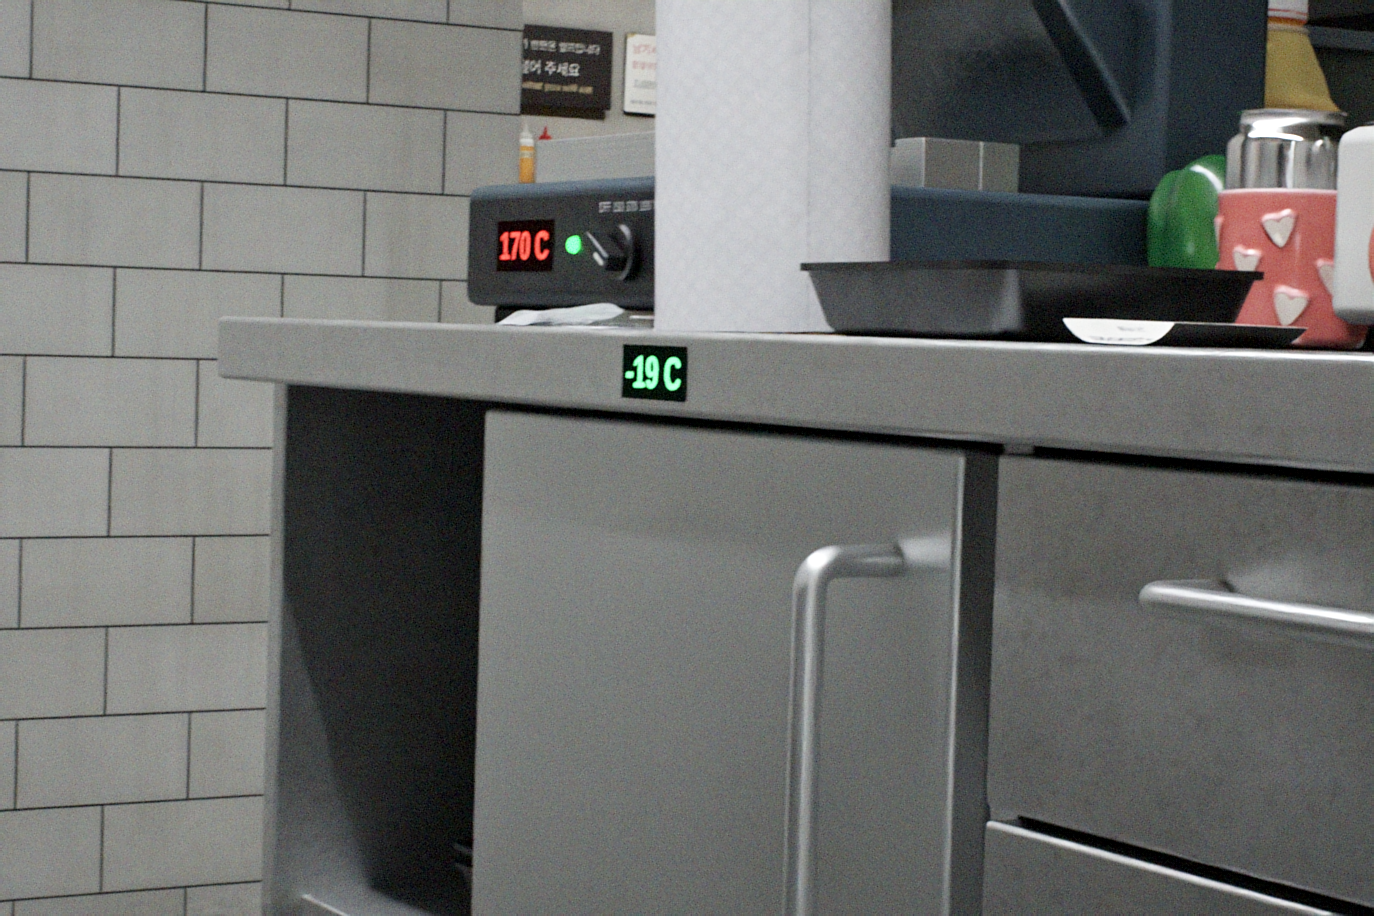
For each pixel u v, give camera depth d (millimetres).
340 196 3304
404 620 1895
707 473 1355
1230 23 1803
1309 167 1457
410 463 1891
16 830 3148
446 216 3375
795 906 1202
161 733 3228
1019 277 1233
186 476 3227
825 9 1451
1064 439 1092
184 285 3213
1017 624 1149
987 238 1715
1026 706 1144
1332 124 1467
